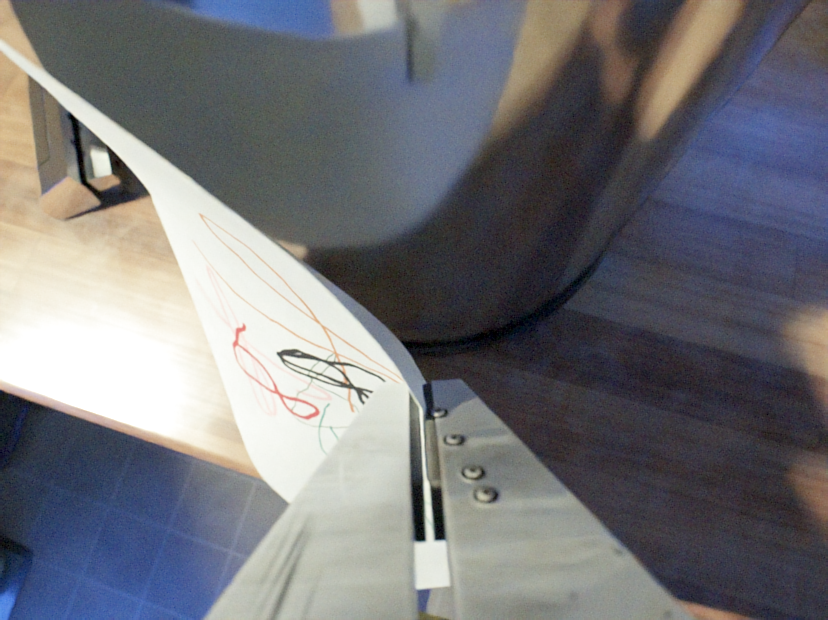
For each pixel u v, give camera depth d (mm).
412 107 80
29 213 324
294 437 244
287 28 65
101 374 293
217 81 77
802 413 271
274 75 74
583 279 282
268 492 1135
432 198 110
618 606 54
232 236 140
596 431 274
